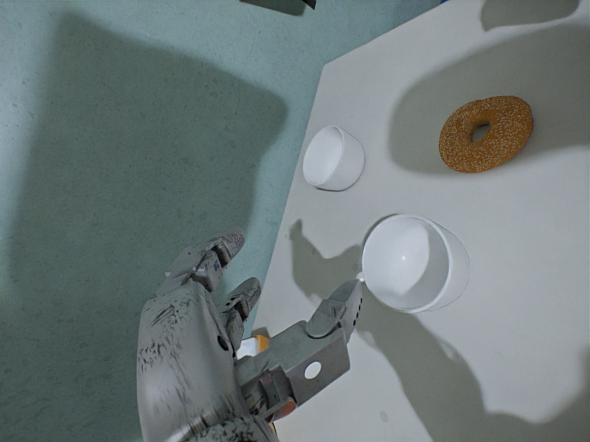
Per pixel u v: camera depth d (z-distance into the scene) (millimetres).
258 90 658
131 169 550
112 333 592
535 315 232
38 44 446
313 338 131
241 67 626
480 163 274
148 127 551
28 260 493
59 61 463
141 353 110
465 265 250
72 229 518
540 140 253
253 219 720
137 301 606
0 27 421
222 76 608
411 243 330
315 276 493
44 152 476
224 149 642
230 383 104
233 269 718
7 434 528
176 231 621
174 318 122
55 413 564
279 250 620
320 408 419
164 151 576
